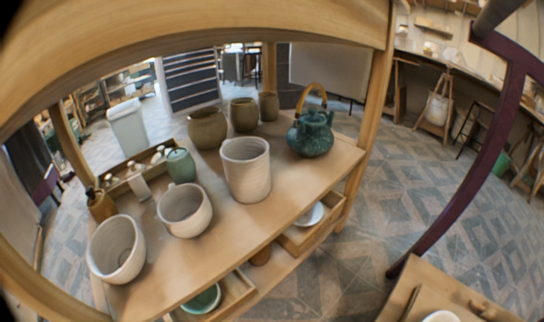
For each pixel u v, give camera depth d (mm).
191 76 1804
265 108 592
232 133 560
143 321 137
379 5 224
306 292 546
